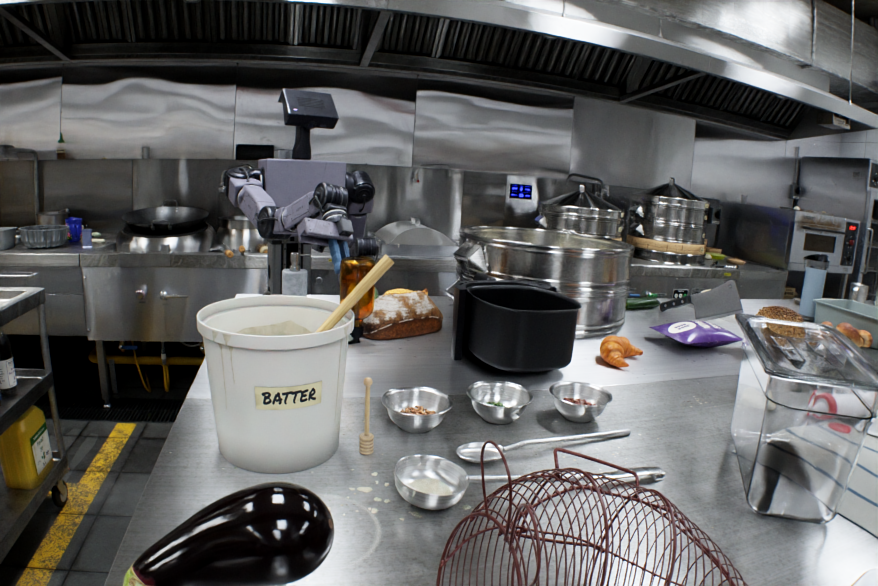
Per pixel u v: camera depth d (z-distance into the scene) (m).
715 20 3.025
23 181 2.709
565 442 0.779
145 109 2.914
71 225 2.461
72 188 2.800
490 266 1.369
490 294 1.196
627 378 1.068
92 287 2.213
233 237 2.691
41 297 1.466
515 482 0.379
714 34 3.142
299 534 0.386
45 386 1.484
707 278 3.076
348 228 1.248
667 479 0.671
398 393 0.838
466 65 3.198
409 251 2.676
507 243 1.324
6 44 2.492
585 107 3.572
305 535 0.388
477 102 3.391
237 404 0.616
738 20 3.066
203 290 2.345
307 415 0.638
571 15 2.860
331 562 0.491
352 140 3.262
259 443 0.626
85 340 3.114
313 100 1.771
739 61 3.195
